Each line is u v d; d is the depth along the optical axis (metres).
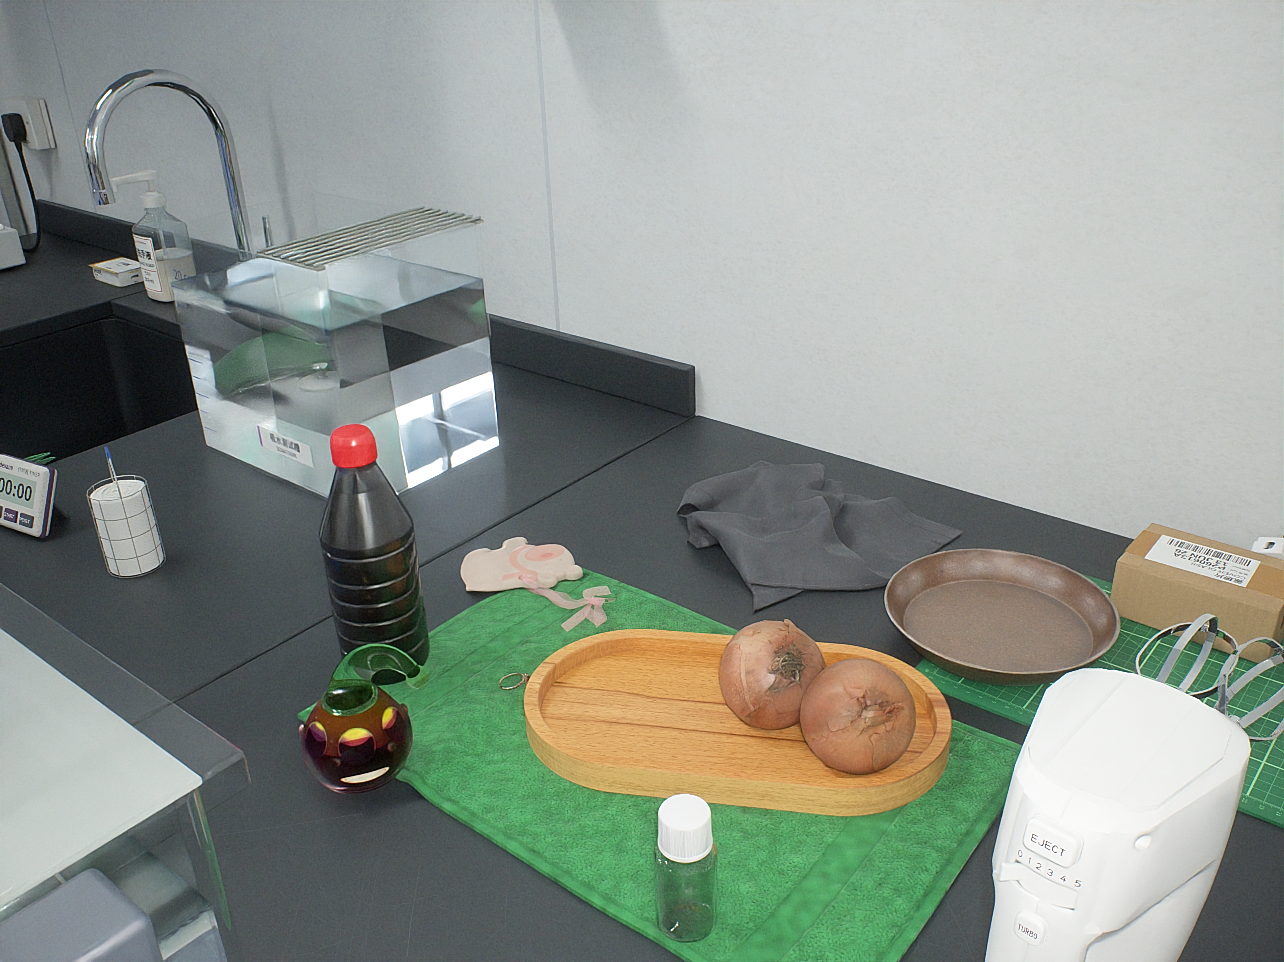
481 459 1.244
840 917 0.667
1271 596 0.860
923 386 1.132
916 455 1.167
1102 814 0.473
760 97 1.128
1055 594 0.949
